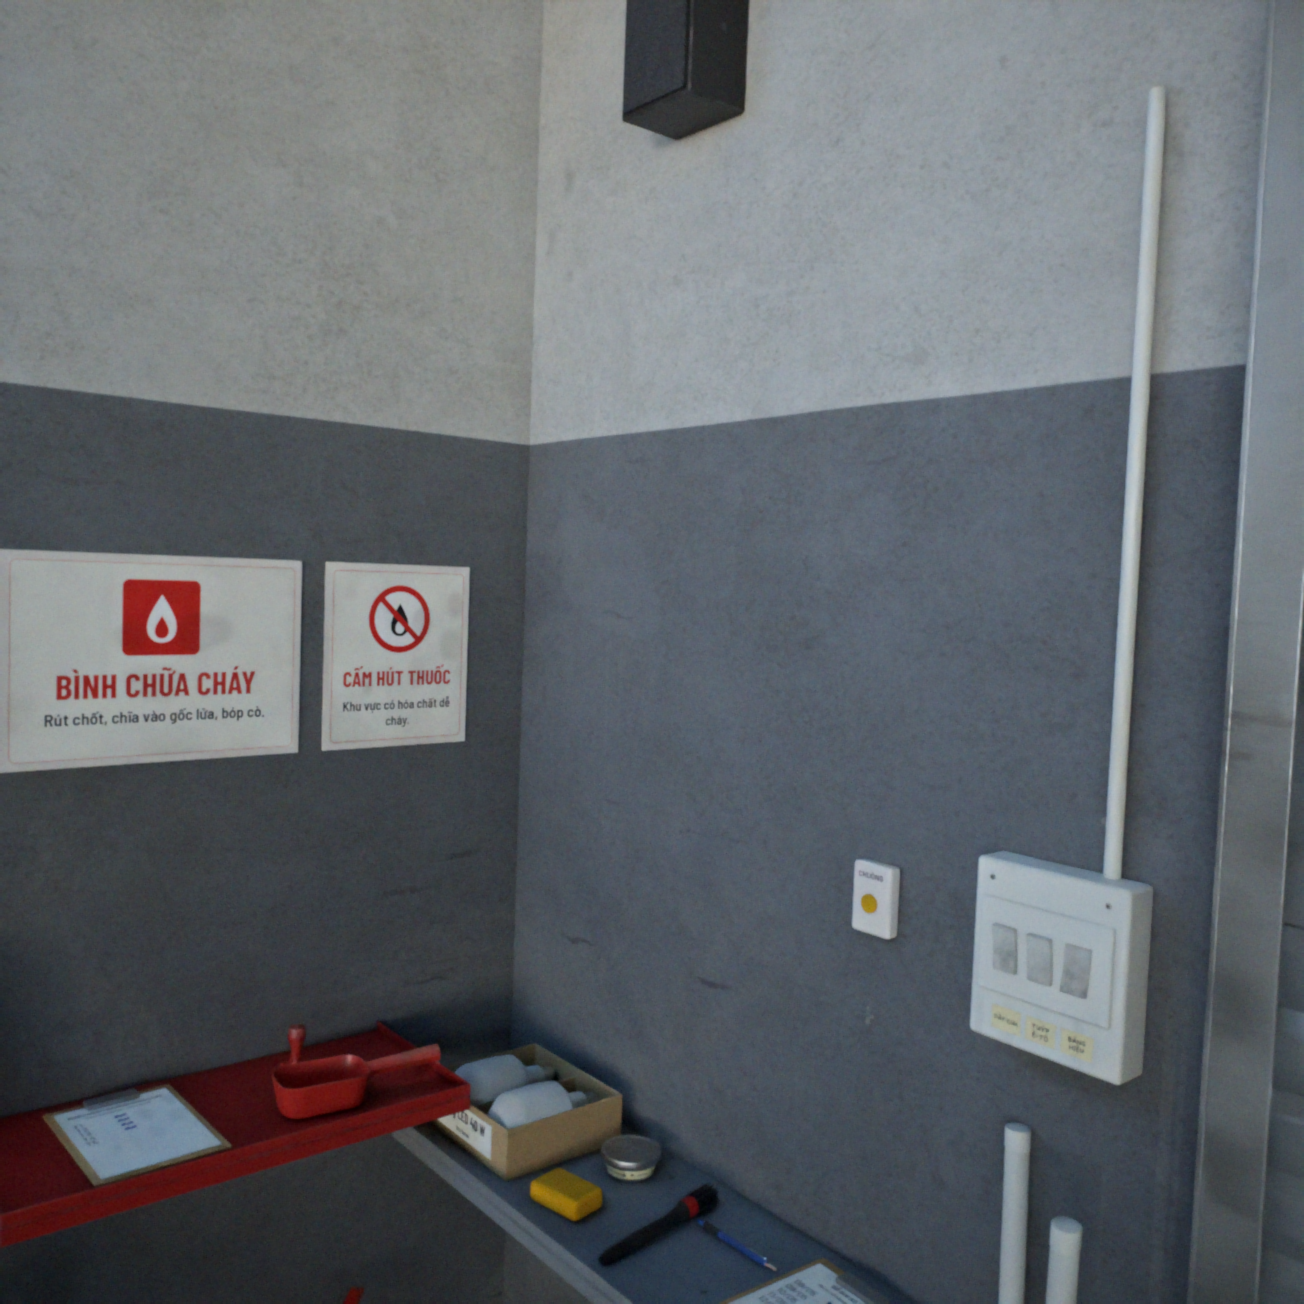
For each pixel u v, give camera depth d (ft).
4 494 5.147
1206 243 3.798
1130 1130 4.016
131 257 5.412
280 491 5.926
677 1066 5.848
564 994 6.596
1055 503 4.221
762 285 5.357
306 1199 6.264
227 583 5.773
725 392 5.551
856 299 4.930
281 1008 6.107
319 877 6.193
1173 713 3.892
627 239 6.117
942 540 4.601
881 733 4.841
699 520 5.698
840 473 5.003
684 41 5.218
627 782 6.144
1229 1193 3.451
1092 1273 4.127
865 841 4.910
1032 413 4.291
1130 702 3.958
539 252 6.744
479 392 6.612
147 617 5.545
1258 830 3.382
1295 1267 3.471
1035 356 4.280
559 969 6.632
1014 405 4.349
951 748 4.574
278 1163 5.105
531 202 6.746
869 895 4.785
